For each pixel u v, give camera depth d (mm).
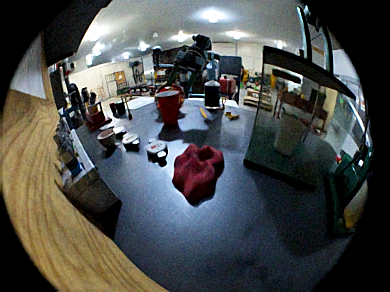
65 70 628
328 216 82
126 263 88
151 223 158
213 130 362
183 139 332
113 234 136
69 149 102
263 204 163
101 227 133
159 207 180
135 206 181
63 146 92
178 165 226
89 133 443
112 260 71
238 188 197
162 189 209
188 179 195
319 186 149
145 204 184
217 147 295
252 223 142
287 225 120
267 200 167
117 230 143
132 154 294
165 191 205
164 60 5462
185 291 74
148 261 109
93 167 126
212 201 184
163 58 5404
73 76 4178
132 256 112
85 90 408
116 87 7536
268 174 212
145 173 241
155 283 80
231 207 171
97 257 54
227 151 280
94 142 367
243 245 118
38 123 74
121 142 346
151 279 86
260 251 104
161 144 286
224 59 1676
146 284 66
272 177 204
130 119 495
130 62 7207
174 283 85
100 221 146
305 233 92
